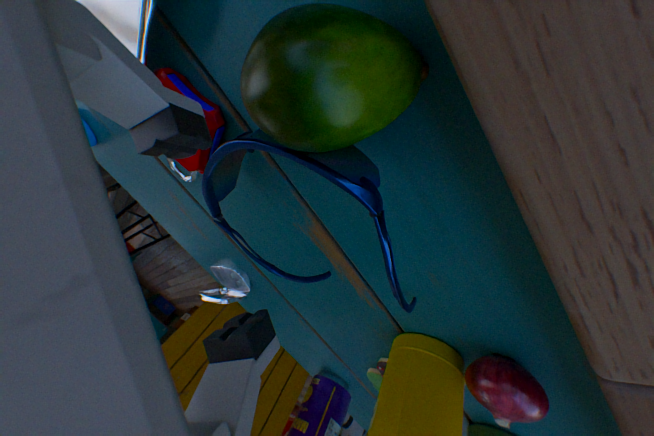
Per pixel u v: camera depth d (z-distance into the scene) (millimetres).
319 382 368
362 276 213
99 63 60
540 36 52
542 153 63
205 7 132
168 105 72
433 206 140
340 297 241
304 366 425
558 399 187
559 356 162
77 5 54
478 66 59
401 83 86
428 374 187
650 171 56
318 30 73
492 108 63
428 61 102
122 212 2236
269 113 85
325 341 322
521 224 124
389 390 190
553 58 53
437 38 97
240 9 124
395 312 215
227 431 58
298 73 75
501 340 177
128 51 63
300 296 278
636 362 86
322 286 244
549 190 67
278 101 81
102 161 305
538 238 77
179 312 5316
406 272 180
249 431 65
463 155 117
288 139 92
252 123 164
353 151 128
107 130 255
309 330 324
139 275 4948
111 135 257
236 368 75
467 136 112
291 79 76
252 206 219
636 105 51
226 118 171
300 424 331
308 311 292
